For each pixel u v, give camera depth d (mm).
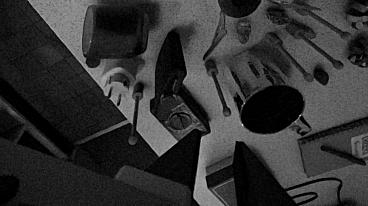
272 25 376
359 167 556
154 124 445
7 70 1414
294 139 495
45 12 337
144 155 1822
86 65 379
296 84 432
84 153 1718
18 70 1421
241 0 272
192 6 352
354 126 480
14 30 1313
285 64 411
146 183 63
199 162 501
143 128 447
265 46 392
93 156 1781
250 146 493
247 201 81
